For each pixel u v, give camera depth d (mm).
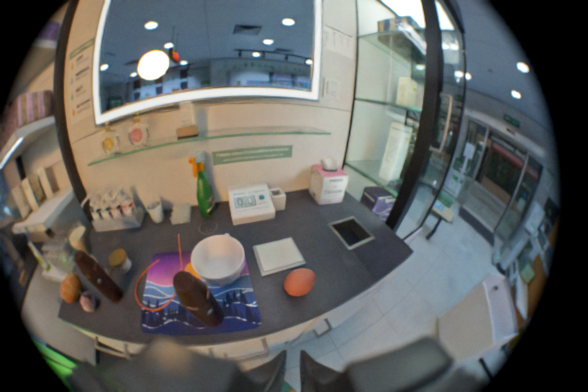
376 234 484
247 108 483
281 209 593
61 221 309
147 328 189
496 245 976
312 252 429
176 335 201
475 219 1764
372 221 544
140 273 303
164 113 392
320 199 616
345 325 875
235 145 533
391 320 822
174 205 556
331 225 524
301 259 396
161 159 458
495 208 2083
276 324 258
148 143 414
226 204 608
